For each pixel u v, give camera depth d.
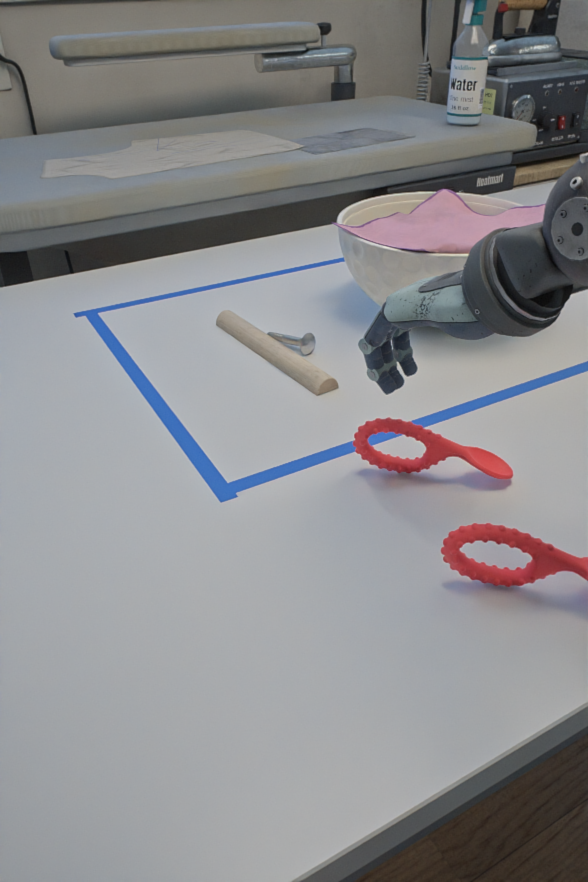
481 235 0.782
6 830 0.354
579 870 1.088
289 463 0.610
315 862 0.339
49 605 0.479
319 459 0.614
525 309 0.403
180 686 0.423
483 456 0.586
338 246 1.078
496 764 0.384
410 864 1.099
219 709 0.410
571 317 0.849
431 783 0.370
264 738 0.394
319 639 0.451
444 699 0.412
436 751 0.385
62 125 1.543
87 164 1.155
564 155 1.759
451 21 1.893
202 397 0.707
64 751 0.389
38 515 0.558
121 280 0.976
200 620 0.466
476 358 0.766
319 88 1.798
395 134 1.309
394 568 0.502
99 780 0.375
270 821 0.355
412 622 0.461
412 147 1.244
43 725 0.403
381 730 0.397
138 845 0.347
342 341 0.806
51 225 1.002
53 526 0.547
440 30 1.889
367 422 0.571
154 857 0.342
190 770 0.379
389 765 0.379
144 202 1.051
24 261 1.218
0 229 0.980
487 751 0.385
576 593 0.480
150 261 1.037
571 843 1.121
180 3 1.542
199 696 0.417
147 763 0.382
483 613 0.466
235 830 0.352
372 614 0.467
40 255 1.653
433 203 0.883
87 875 0.336
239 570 0.503
